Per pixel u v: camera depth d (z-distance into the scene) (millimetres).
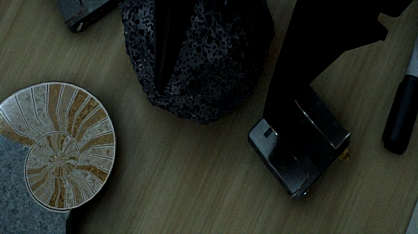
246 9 554
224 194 635
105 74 653
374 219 630
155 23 473
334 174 637
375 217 631
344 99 647
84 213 634
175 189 636
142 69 587
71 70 654
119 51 656
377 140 641
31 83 652
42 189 611
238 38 541
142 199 635
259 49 576
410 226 628
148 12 551
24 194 611
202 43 535
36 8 663
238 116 646
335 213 632
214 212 633
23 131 629
